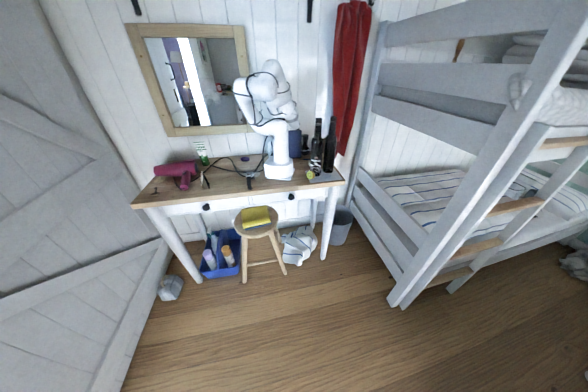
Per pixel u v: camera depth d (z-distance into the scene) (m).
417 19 0.695
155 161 1.035
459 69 0.570
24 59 0.523
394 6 0.880
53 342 0.519
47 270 0.541
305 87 1.005
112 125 0.881
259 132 0.814
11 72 0.488
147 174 1.065
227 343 0.905
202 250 1.379
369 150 1.354
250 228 1.002
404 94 0.861
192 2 0.712
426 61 1.074
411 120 0.794
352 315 1.035
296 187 0.855
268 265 1.294
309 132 1.162
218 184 0.848
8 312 0.418
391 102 0.905
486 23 0.479
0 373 0.382
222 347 0.890
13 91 0.493
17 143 0.498
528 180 1.385
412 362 0.853
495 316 1.019
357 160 1.298
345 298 1.115
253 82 0.602
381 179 1.327
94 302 0.685
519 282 1.193
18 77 0.506
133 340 0.845
